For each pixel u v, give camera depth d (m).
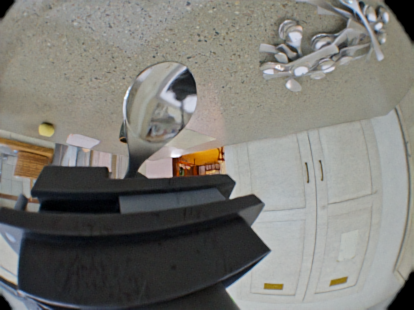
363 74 0.200
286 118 0.550
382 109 0.313
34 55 0.121
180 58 0.266
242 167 0.976
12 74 0.110
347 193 0.560
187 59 0.270
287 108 0.469
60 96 0.290
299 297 0.538
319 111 0.465
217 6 0.150
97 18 0.130
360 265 0.354
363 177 0.505
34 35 0.079
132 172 0.089
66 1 0.064
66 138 0.594
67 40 0.143
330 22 0.117
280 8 0.133
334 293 0.389
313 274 0.551
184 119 0.100
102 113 0.439
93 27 0.144
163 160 1.979
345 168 0.591
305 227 0.677
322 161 0.686
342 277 0.410
